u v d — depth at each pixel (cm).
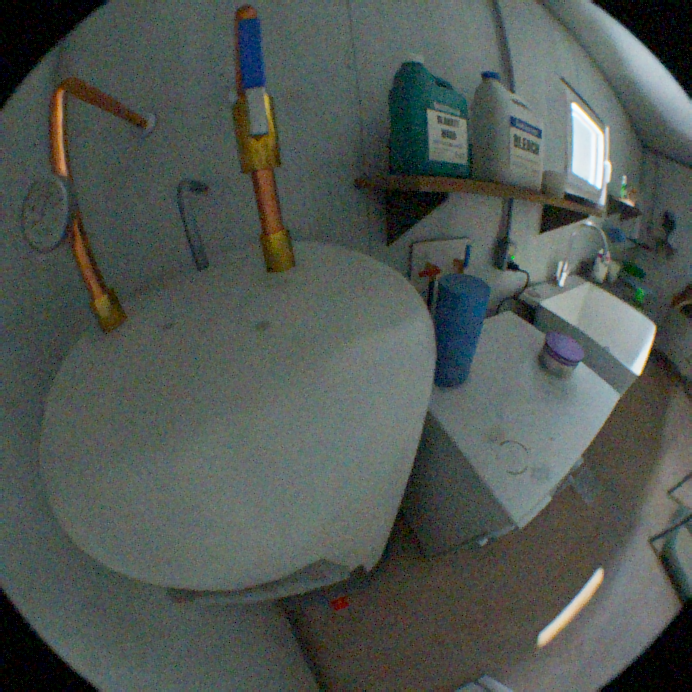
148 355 13.5
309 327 14.3
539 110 42.9
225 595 9.0
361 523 12.3
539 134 32.5
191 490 7.7
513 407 51.5
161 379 11.6
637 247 120.5
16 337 12.8
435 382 61.3
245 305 17.4
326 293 17.8
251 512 7.9
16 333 12.8
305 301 17.0
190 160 31.6
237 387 10.9
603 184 77.8
